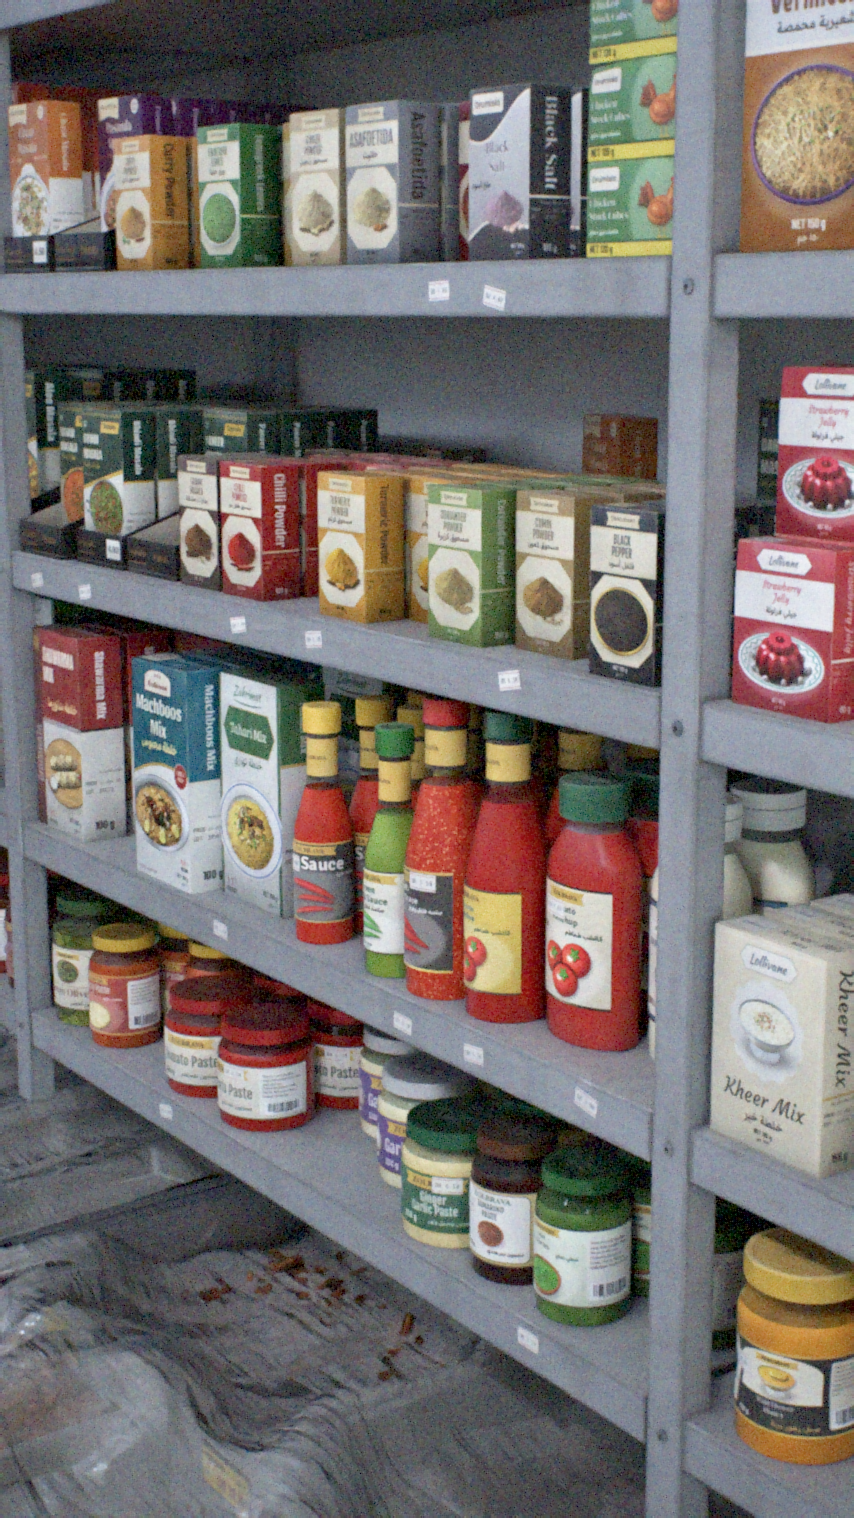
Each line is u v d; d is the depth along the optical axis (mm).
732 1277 1372
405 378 1949
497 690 1362
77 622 2049
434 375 1912
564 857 1380
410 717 1580
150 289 1672
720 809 1227
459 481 1450
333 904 1613
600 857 1364
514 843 1418
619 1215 1406
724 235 1153
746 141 1138
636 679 1259
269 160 1579
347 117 1432
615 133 1223
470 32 1808
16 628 1968
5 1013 2098
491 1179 1462
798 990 1178
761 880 1344
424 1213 1530
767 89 1121
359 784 1636
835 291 1082
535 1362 1420
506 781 1418
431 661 1418
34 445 2002
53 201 1820
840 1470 1242
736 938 1215
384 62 1915
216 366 2228
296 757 1668
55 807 1973
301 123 1480
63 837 1949
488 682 1369
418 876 1474
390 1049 1709
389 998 1514
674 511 1198
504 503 1384
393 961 1534
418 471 1536
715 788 1222
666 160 1193
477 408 1865
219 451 1791
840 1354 1233
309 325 2071
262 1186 1705
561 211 1308
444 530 1410
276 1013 1774
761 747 1168
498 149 1308
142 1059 1915
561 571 1341
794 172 1112
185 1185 2347
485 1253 1475
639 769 1411
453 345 1883
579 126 1306
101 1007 1938
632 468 1586
